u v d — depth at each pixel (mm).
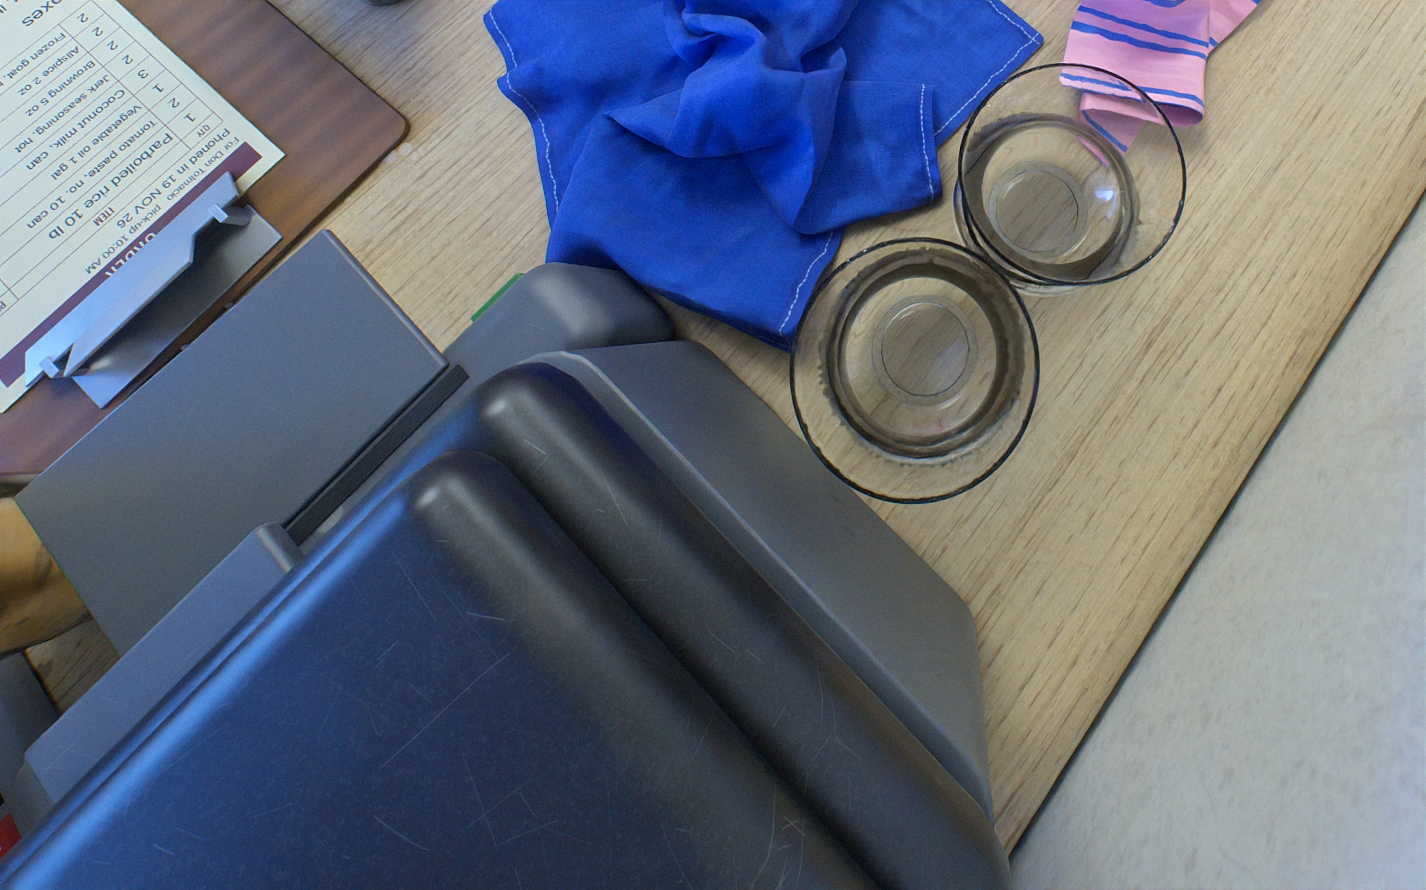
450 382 224
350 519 154
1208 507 282
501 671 127
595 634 133
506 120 331
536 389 166
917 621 212
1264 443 291
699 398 233
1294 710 193
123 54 334
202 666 145
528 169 323
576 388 176
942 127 331
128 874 117
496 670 127
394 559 132
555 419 163
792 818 128
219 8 344
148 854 118
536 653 128
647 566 151
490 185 321
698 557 156
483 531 136
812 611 176
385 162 324
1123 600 271
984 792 165
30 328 293
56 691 257
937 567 274
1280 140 334
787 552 186
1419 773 153
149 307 297
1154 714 243
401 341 227
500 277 307
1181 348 302
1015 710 259
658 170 311
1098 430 291
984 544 277
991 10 352
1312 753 179
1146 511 281
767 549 181
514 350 228
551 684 127
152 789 121
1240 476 286
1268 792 182
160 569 205
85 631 263
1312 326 306
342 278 233
